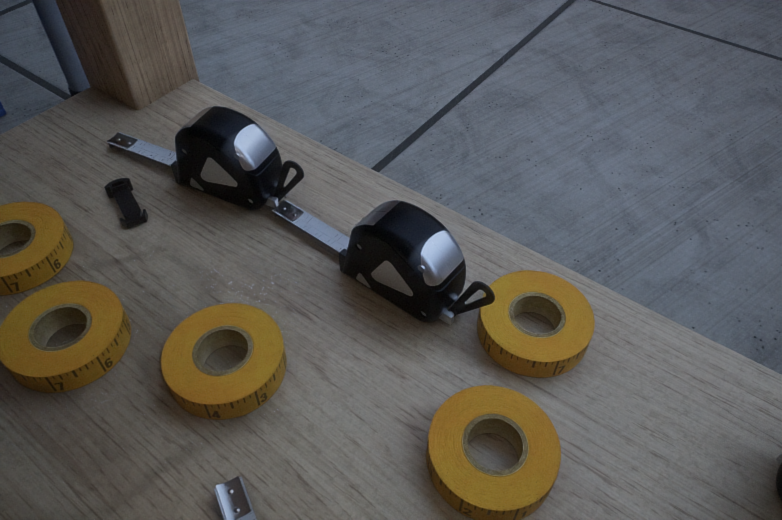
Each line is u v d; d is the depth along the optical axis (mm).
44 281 389
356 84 811
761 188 690
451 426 313
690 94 802
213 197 440
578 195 681
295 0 947
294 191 445
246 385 327
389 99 791
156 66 497
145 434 326
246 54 852
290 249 409
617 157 722
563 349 343
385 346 362
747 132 753
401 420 332
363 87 807
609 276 608
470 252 409
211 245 411
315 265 401
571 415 336
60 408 335
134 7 459
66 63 725
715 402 342
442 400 340
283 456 319
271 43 871
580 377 350
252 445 323
